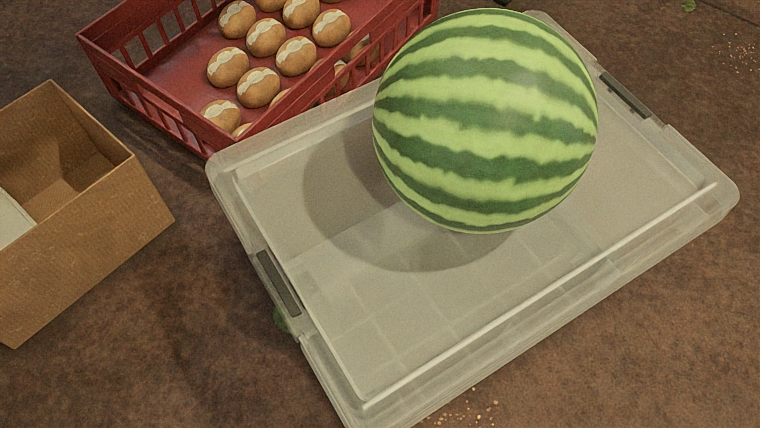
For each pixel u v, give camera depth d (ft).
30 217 3.165
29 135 3.125
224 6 4.183
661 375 2.926
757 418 2.824
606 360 2.962
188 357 2.948
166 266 3.205
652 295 3.146
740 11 4.310
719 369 2.944
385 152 1.893
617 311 3.097
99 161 3.528
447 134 1.692
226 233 3.314
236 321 3.047
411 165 1.802
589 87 1.799
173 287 3.142
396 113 1.799
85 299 3.101
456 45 1.720
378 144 1.934
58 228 2.687
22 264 2.649
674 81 3.946
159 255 3.239
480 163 1.692
